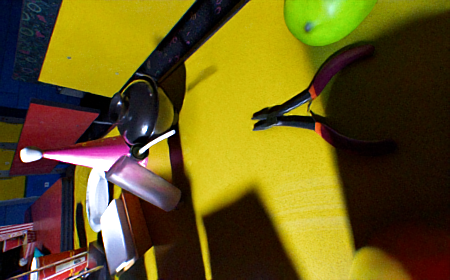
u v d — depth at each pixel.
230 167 0.235
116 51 0.673
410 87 0.136
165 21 0.606
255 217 0.207
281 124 0.189
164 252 0.307
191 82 0.299
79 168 0.665
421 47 0.134
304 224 0.174
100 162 0.323
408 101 0.136
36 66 2.821
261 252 0.199
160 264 0.311
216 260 0.237
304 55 0.187
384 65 0.146
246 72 0.231
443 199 0.121
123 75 0.798
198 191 0.268
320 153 0.170
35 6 2.078
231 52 0.250
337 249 0.156
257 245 0.202
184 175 0.291
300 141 0.182
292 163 0.186
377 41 0.150
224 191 0.238
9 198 2.207
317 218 0.167
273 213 0.194
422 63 0.133
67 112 0.961
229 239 0.226
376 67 0.149
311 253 0.168
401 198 0.134
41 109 0.889
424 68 0.132
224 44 0.259
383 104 0.145
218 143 0.251
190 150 0.287
